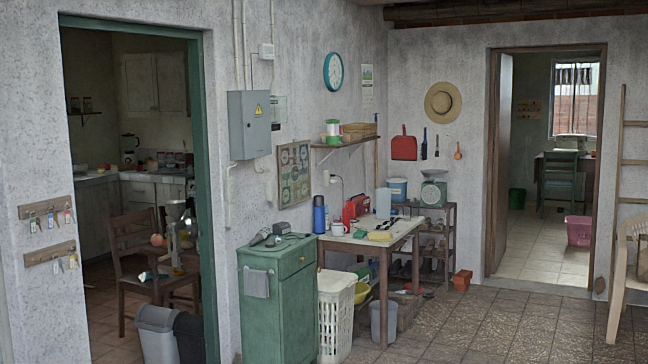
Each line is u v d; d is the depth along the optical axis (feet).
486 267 16.675
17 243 6.281
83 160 20.252
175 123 20.304
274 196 10.897
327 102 13.016
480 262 16.116
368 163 15.470
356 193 14.841
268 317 10.007
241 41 9.872
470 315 14.052
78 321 7.089
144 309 11.317
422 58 15.910
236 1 9.673
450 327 13.386
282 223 10.984
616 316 12.285
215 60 9.267
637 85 13.641
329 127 12.080
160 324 11.006
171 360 11.215
